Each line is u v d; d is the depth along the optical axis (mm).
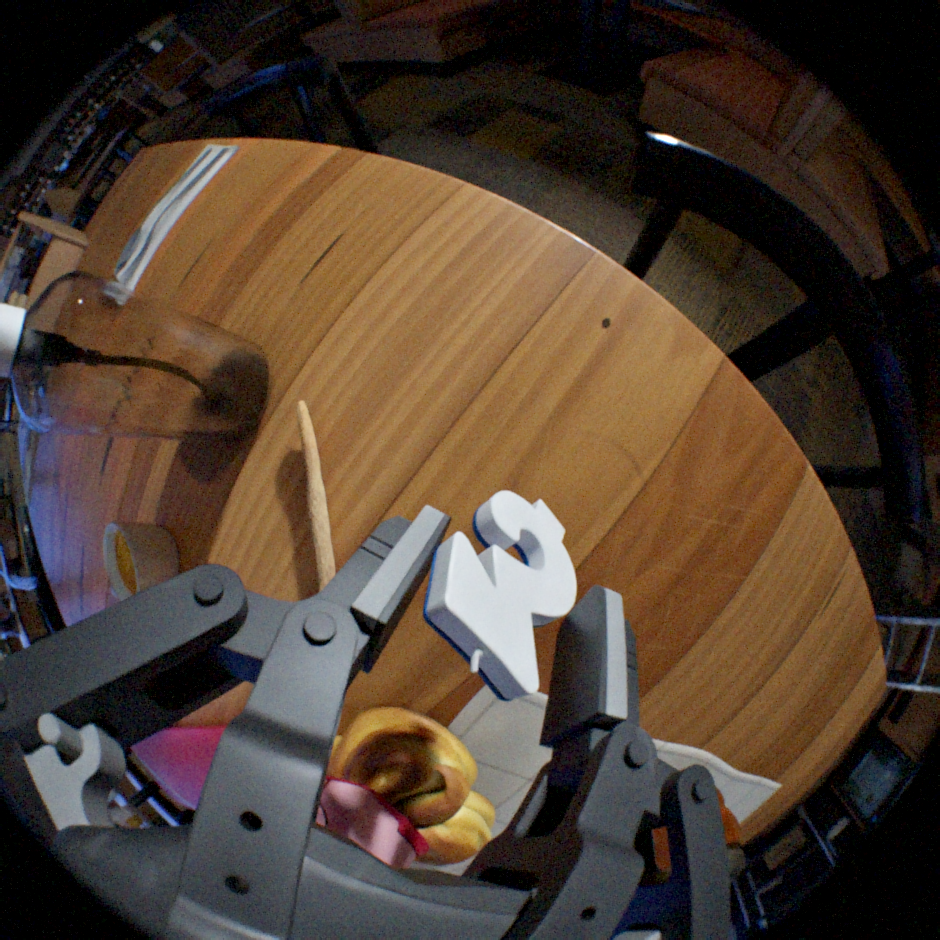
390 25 471
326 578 173
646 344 148
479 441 165
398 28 494
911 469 101
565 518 160
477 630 64
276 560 188
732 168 116
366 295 172
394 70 848
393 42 606
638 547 154
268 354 184
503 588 77
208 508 197
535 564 100
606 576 157
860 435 632
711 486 145
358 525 178
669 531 151
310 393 180
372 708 183
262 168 185
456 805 131
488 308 161
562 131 787
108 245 245
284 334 182
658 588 152
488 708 169
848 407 644
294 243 179
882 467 150
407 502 172
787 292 679
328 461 179
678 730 150
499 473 164
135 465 215
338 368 176
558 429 159
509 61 771
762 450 138
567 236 151
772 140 274
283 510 186
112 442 224
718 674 145
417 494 171
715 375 142
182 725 231
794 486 133
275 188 182
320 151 175
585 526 158
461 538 78
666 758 150
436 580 72
